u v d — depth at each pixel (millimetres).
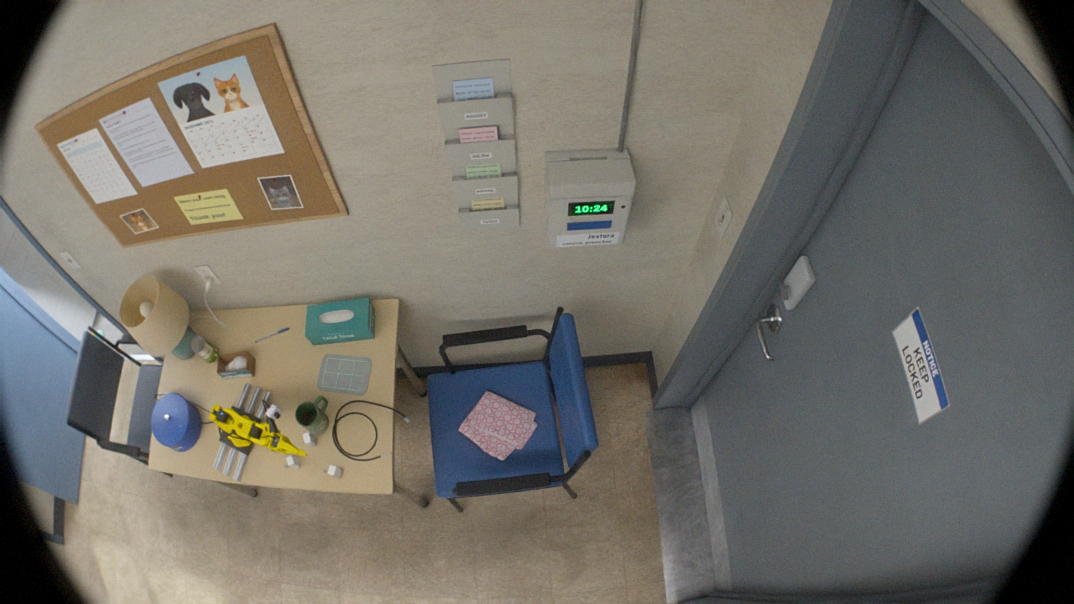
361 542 1905
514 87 1039
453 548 1910
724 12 880
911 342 757
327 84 968
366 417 1470
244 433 1154
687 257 1651
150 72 796
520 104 1082
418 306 1793
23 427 1445
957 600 440
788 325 1287
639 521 1967
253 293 1635
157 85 831
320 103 1008
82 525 1710
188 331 1532
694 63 998
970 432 567
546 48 957
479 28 903
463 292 1735
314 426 1375
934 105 616
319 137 1093
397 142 1142
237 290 1610
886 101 754
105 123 863
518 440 1711
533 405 1787
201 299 1639
